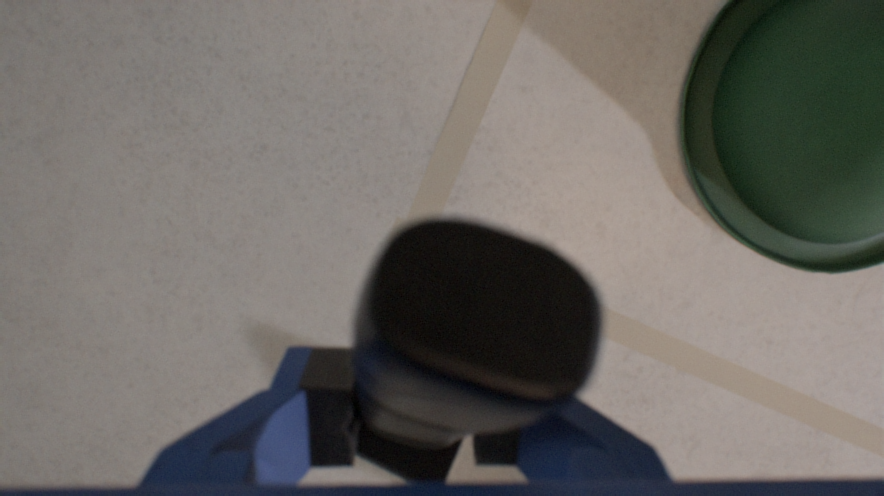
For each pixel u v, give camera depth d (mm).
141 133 412
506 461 105
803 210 384
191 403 464
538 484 66
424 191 425
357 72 404
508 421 56
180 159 417
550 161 421
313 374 100
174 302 443
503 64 404
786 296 449
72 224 427
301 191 424
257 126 412
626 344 456
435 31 398
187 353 453
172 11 393
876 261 432
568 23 398
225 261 436
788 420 475
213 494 62
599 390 466
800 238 429
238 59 401
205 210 426
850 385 468
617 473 78
